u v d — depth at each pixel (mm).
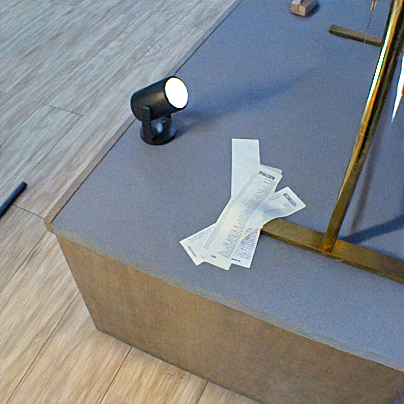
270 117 998
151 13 2269
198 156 916
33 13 2326
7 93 1825
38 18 2280
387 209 828
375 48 1214
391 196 849
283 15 1326
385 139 957
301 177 879
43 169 1525
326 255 755
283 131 967
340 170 893
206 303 757
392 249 768
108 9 2314
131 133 962
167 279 755
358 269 743
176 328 897
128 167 896
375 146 941
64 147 1596
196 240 782
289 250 769
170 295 795
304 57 1166
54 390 1038
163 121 966
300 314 691
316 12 1349
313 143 944
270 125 980
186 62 1142
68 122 1687
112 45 2056
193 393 1043
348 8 1380
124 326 1030
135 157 914
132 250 768
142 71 1905
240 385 991
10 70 1944
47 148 1594
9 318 1161
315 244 762
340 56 1176
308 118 997
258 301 707
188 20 2212
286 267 747
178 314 841
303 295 713
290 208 828
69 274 1256
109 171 889
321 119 996
